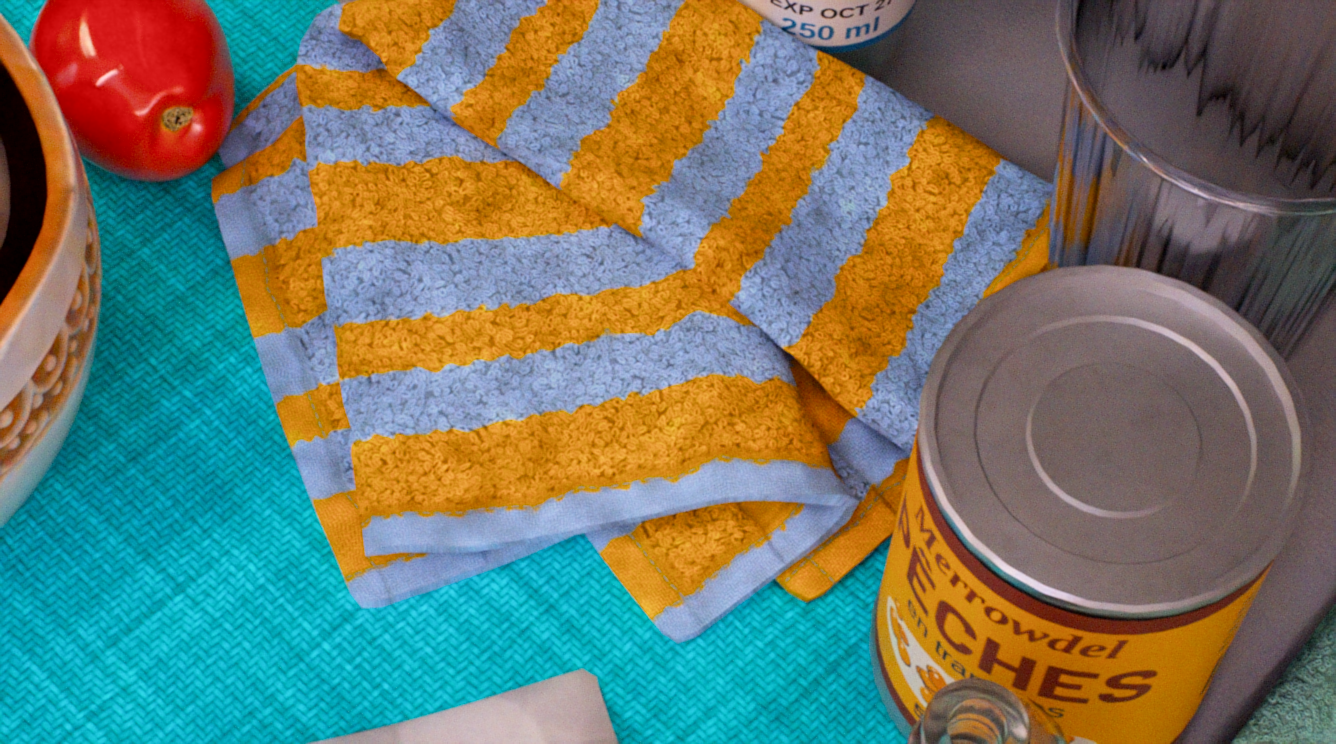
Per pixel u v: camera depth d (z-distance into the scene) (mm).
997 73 746
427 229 677
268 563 658
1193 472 558
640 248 678
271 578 657
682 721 643
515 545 652
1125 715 591
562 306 670
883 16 710
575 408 659
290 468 672
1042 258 679
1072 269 578
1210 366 573
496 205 682
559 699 638
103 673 642
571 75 695
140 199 709
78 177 593
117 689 640
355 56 696
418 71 680
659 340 662
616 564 658
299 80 688
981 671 586
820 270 679
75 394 608
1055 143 735
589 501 649
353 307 670
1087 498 554
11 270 665
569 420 658
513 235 679
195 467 671
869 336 673
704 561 655
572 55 699
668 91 699
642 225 668
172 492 667
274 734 636
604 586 660
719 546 655
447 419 663
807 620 658
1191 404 568
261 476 670
